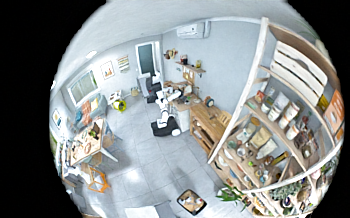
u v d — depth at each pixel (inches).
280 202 18.69
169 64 116.34
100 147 40.58
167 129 85.37
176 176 63.22
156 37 96.58
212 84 63.20
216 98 65.78
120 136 80.38
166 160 71.51
